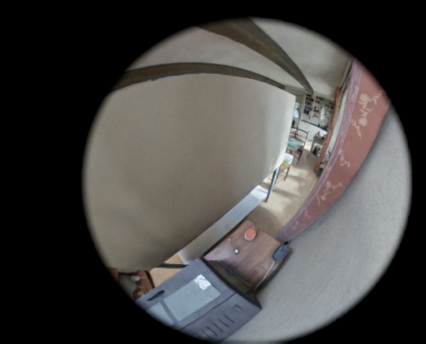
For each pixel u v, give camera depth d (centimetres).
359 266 6.3
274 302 18.3
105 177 7.2
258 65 133.9
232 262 52.6
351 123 17.8
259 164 73.1
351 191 28.8
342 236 20.1
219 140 36.5
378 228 7.0
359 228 13.8
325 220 43.8
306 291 13.8
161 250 33.0
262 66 138.1
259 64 127.0
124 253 12.6
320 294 9.0
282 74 175.5
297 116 422.0
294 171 236.8
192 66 88.3
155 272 63.2
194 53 53.5
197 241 102.9
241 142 46.7
